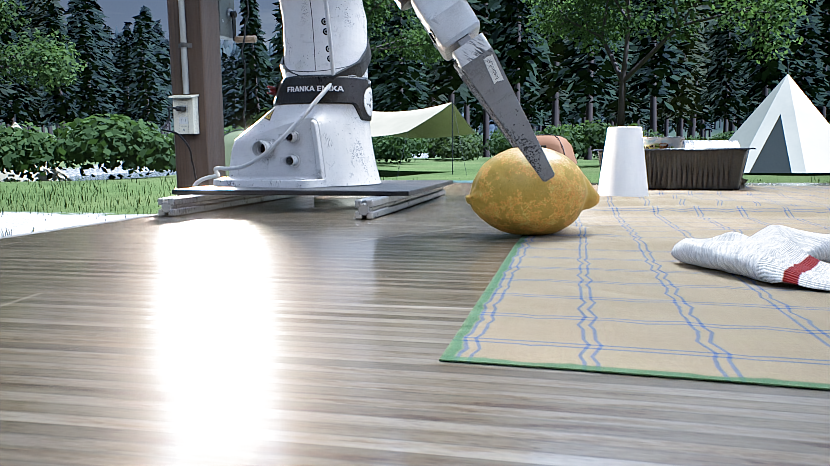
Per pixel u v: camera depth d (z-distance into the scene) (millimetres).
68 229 645
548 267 411
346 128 889
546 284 359
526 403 193
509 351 240
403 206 847
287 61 899
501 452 162
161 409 191
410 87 46393
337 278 385
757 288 346
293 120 881
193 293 347
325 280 379
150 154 22622
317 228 639
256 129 905
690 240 415
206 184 2276
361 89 900
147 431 176
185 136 2272
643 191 945
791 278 344
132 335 268
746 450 163
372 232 604
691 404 192
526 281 368
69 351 248
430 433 173
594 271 397
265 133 897
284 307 314
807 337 257
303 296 338
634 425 177
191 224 682
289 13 879
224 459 159
